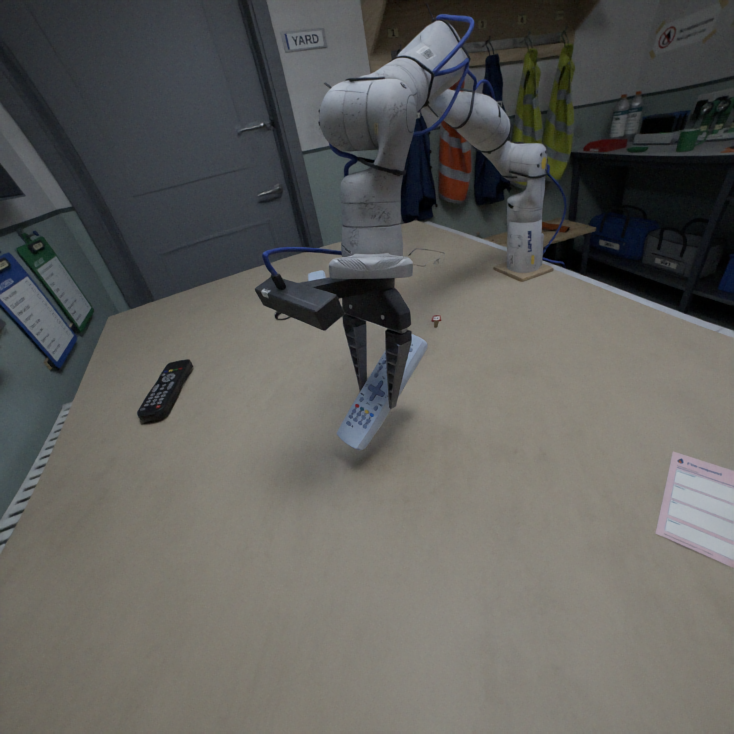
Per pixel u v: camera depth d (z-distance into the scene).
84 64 1.438
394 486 0.535
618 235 2.462
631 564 0.391
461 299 0.972
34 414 0.918
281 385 0.778
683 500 0.439
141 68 1.501
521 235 0.970
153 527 0.526
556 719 0.303
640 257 2.424
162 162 1.685
